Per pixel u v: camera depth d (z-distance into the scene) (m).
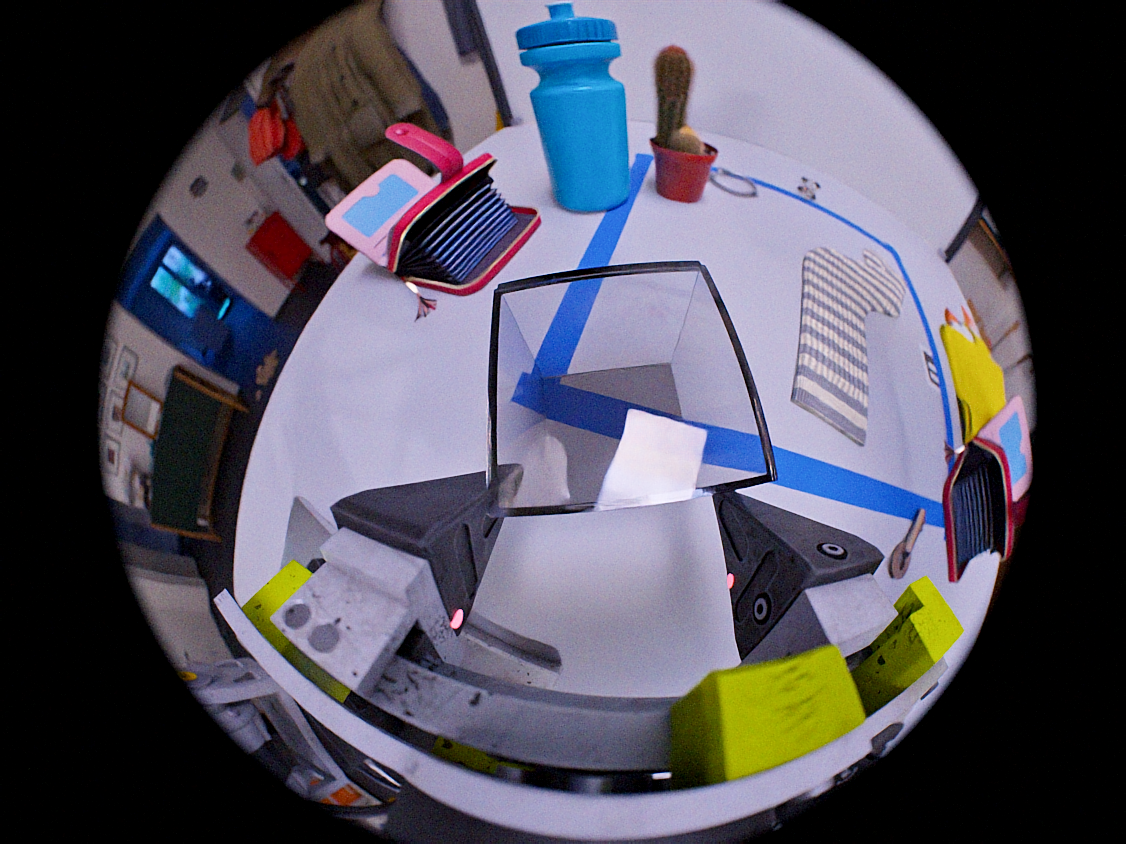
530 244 0.211
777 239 0.185
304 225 1.450
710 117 0.266
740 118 0.241
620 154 0.163
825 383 0.134
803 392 0.136
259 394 1.467
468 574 0.061
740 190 0.205
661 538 0.130
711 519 0.128
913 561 0.080
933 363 0.119
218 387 1.265
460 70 0.431
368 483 0.162
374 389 0.186
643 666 0.107
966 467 0.069
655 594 0.120
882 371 0.132
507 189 0.257
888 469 0.111
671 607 0.117
